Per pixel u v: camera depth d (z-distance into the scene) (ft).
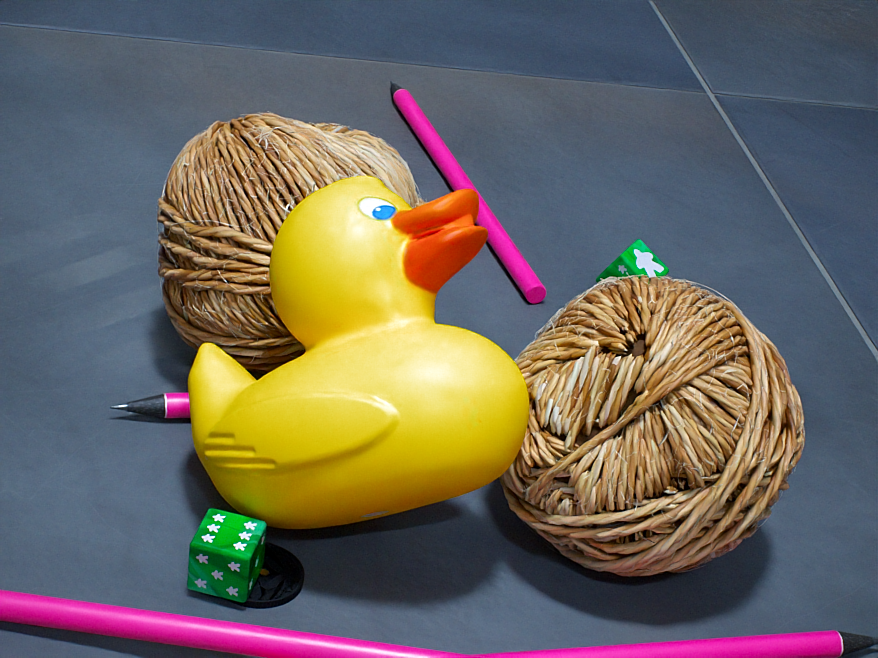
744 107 2.644
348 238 1.499
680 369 1.485
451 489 1.482
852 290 2.193
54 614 1.422
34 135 2.189
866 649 1.595
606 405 1.502
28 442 1.654
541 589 1.593
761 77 2.760
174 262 1.731
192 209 1.672
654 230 2.245
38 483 1.604
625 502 1.502
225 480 1.517
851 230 2.340
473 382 1.449
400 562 1.593
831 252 2.274
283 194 1.645
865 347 2.074
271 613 1.506
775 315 2.105
